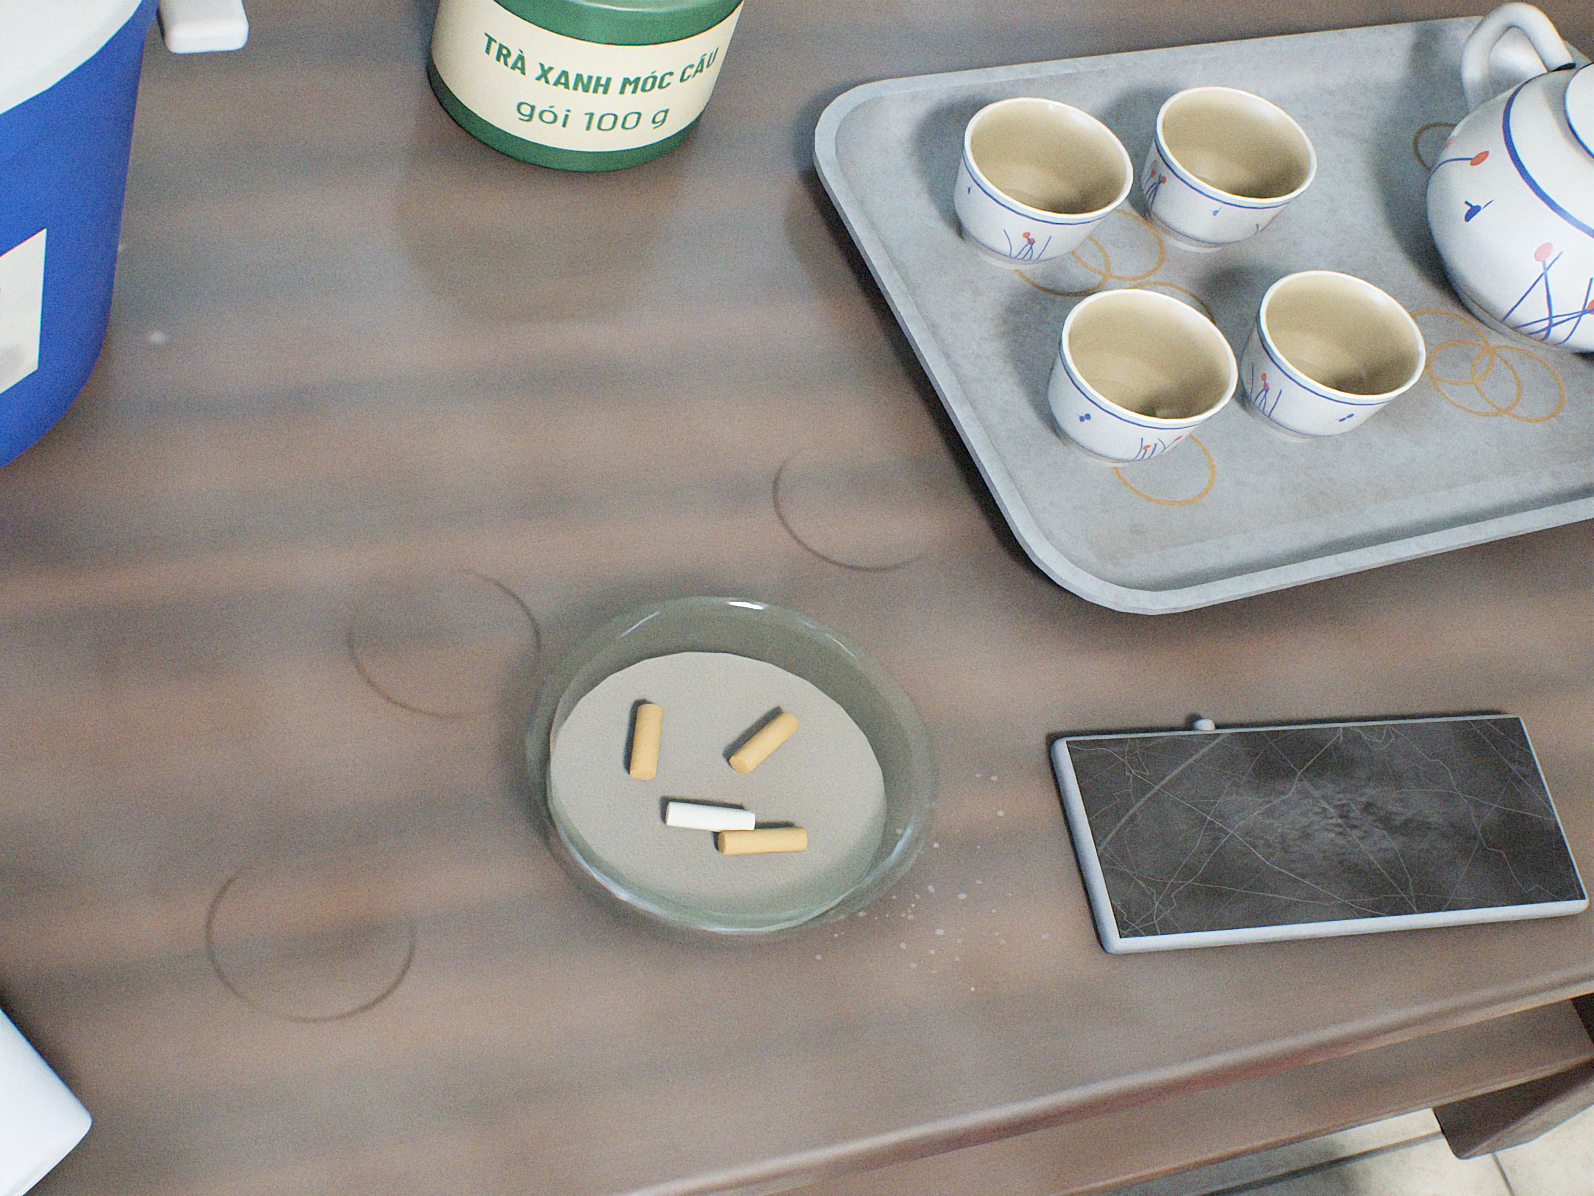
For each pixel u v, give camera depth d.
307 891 0.679
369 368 0.780
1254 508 0.830
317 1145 0.641
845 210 0.835
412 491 0.759
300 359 0.775
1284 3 0.986
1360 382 0.855
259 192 0.807
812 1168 0.675
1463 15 1.011
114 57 0.599
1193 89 0.869
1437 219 0.880
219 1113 0.639
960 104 0.888
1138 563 0.805
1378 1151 1.220
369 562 0.741
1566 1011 1.115
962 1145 0.704
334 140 0.827
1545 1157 1.239
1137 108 0.920
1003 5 0.944
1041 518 0.805
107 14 0.579
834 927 0.713
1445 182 0.873
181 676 0.705
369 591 0.736
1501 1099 1.180
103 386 0.752
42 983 0.646
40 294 0.658
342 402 0.770
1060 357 0.791
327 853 0.687
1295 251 0.902
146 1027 0.647
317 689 0.714
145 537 0.727
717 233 0.845
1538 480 0.870
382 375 0.779
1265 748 0.771
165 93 0.821
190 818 0.682
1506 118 0.858
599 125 0.820
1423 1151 1.225
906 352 0.837
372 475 0.758
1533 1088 1.155
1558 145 0.843
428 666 0.727
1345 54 0.953
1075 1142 1.022
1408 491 0.851
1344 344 0.857
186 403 0.756
